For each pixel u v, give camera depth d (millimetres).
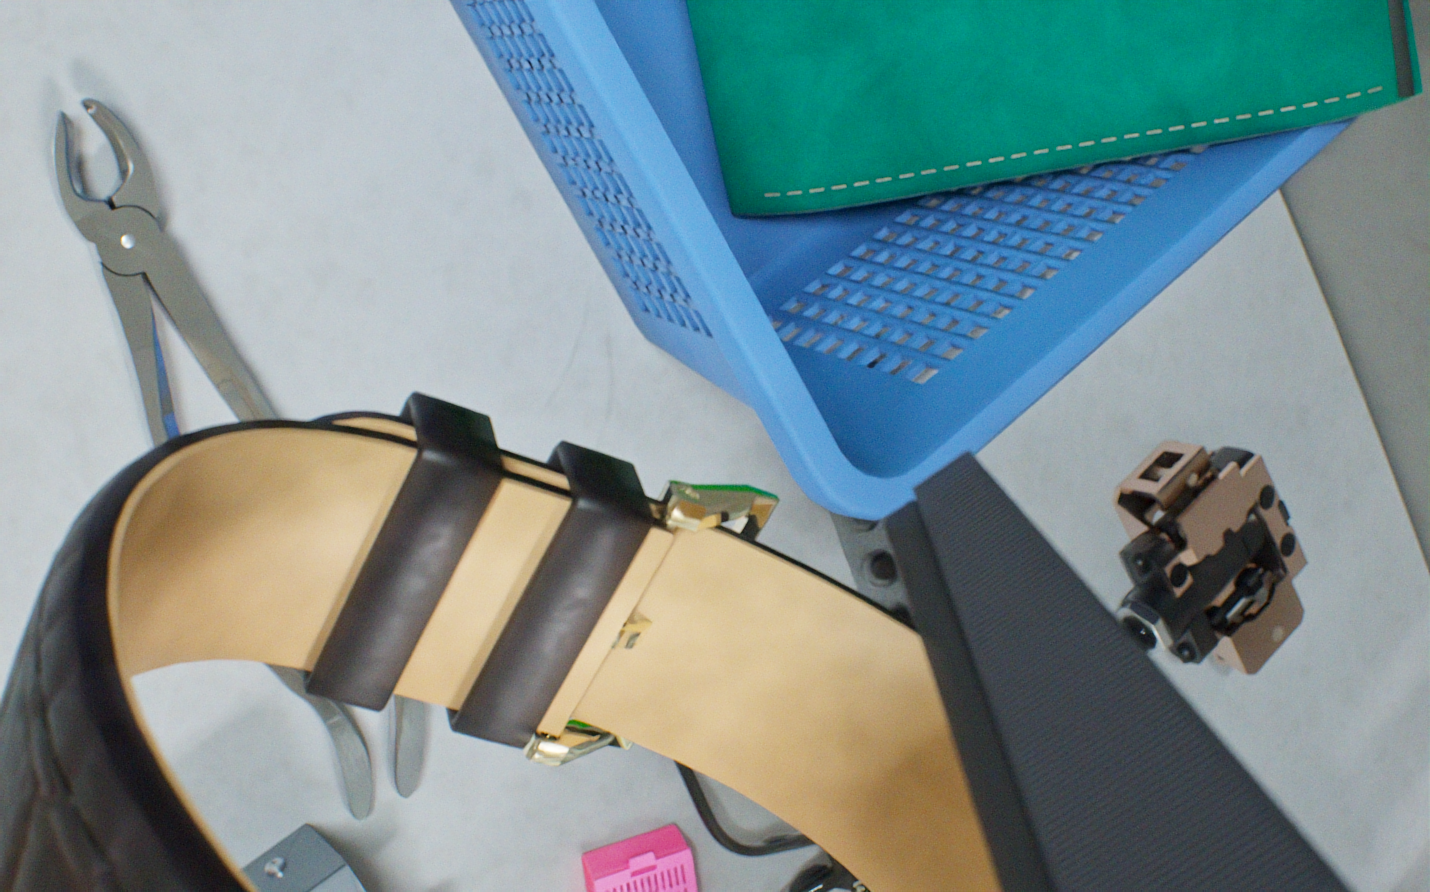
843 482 365
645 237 389
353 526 99
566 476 103
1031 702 63
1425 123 501
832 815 114
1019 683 64
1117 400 535
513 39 388
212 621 97
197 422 393
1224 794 53
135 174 371
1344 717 609
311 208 402
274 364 402
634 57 438
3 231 366
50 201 370
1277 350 570
